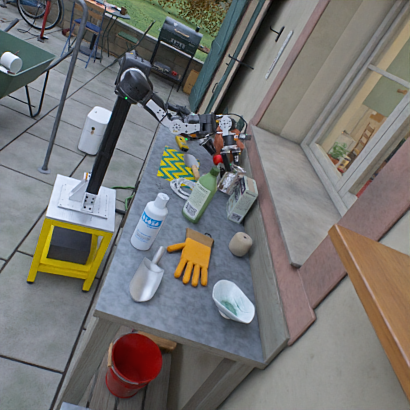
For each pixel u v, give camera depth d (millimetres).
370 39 1784
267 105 1970
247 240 1312
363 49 1809
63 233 1890
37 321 1709
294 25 2132
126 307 921
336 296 837
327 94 1931
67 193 1793
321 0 1790
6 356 1529
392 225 752
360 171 1471
